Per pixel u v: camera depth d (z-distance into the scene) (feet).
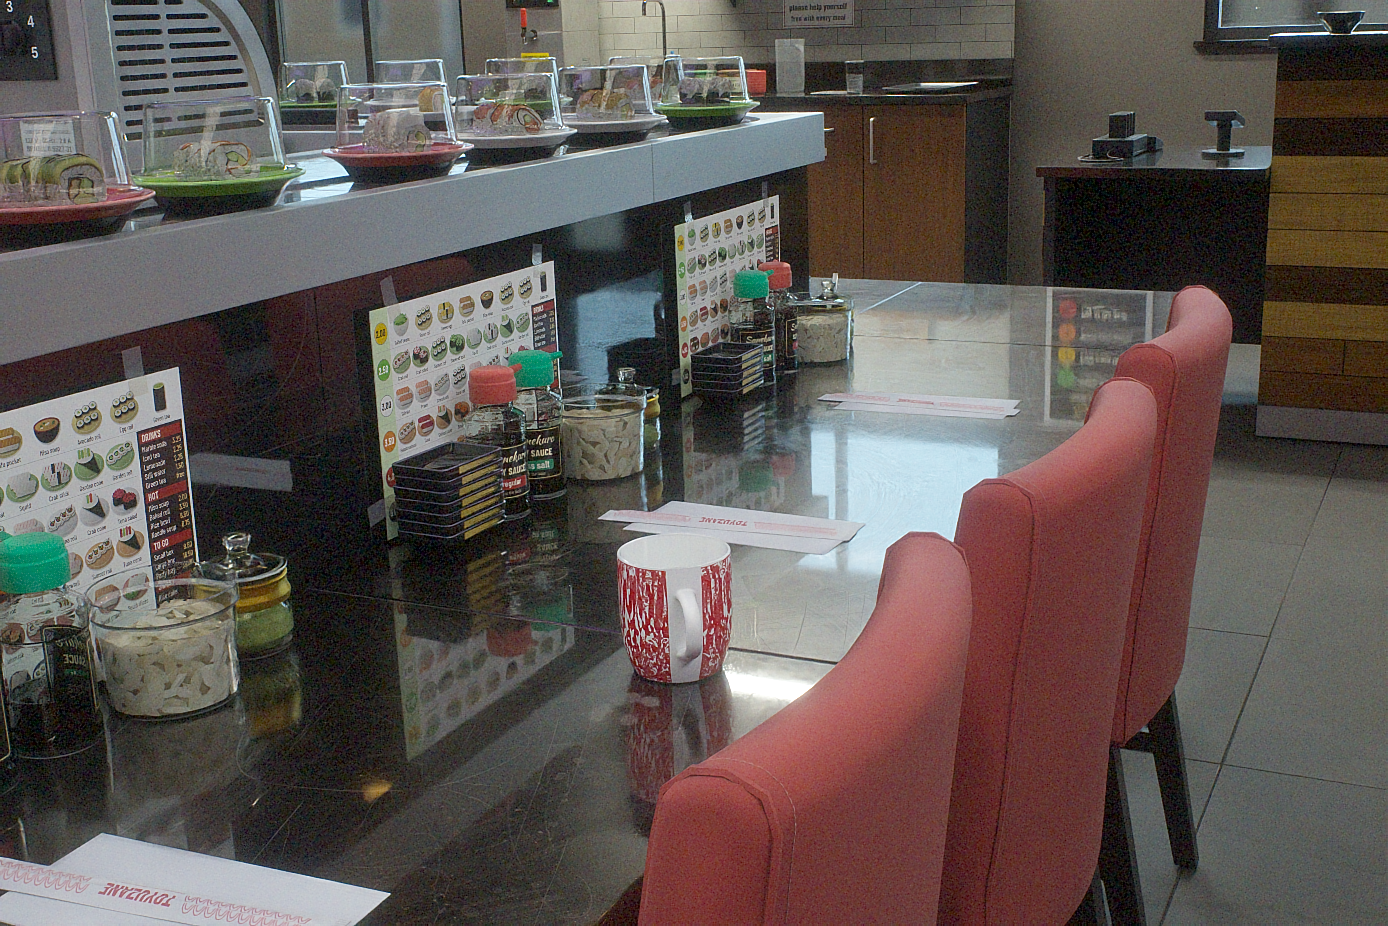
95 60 6.686
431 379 5.263
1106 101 20.223
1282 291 14.815
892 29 21.108
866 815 2.968
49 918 3.024
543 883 3.095
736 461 5.963
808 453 6.039
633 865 3.150
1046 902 4.962
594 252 6.217
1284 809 8.306
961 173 19.201
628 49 22.746
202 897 3.051
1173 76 19.819
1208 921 7.324
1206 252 16.793
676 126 7.385
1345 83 14.173
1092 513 4.558
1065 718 4.750
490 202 5.427
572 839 3.257
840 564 4.821
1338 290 14.612
